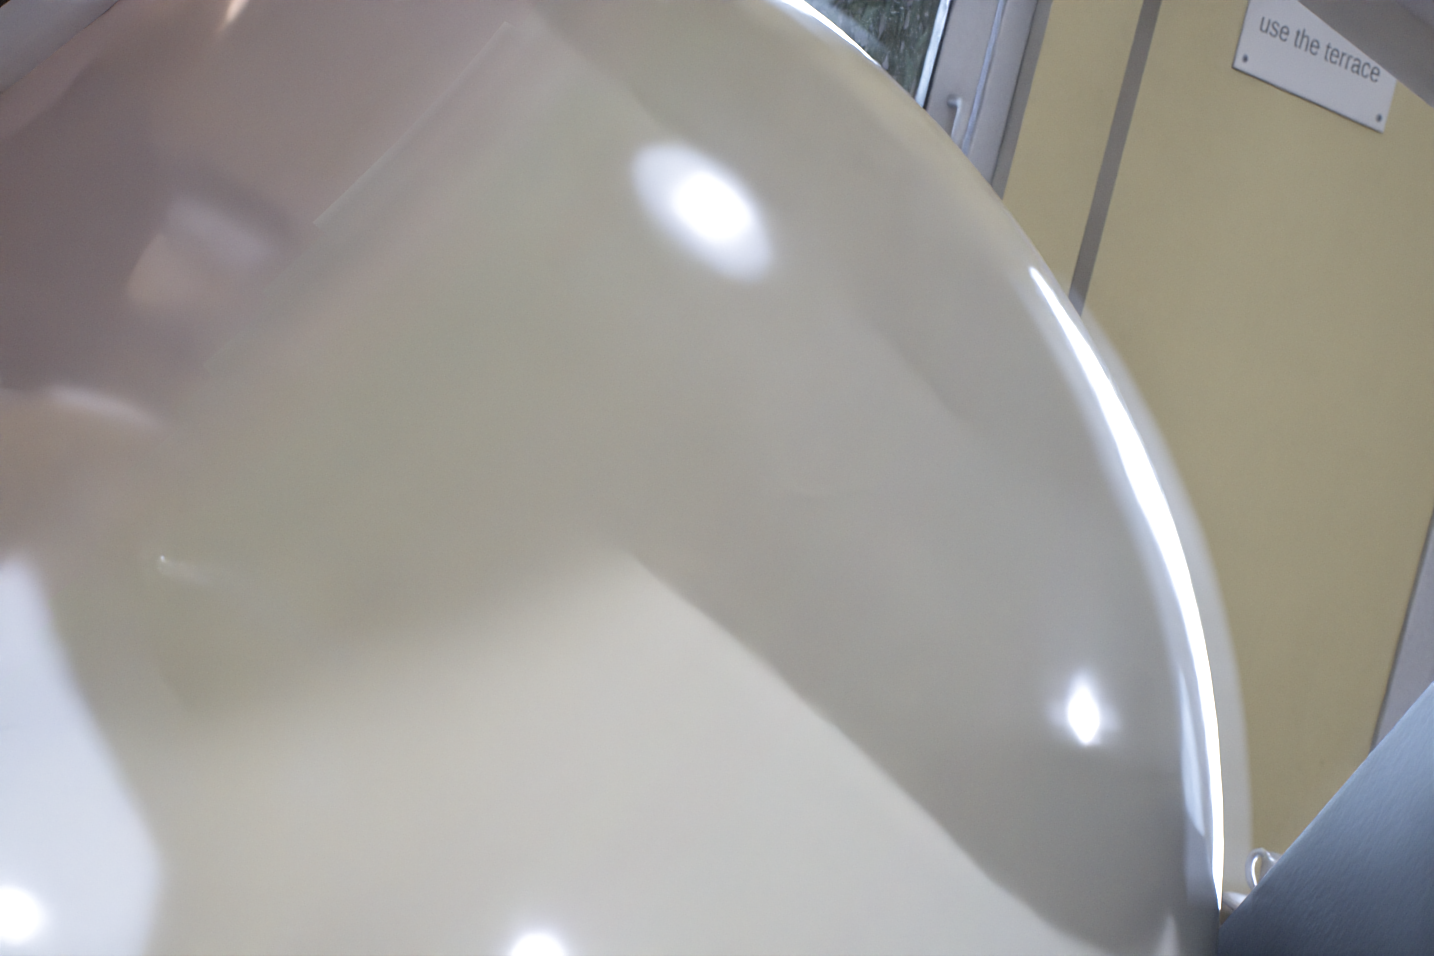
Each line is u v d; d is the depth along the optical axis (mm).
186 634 101
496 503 106
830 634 111
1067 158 2775
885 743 111
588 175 116
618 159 117
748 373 114
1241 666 2932
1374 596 2981
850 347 118
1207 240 2846
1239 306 2870
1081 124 2775
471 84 117
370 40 117
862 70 138
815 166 124
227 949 98
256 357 106
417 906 100
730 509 110
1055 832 116
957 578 116
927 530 116
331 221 110
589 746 104
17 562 102
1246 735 2946
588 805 103
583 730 104
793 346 116
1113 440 134
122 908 98
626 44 123
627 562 107
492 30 120
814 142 126
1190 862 128
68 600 101
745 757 107
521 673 104
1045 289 138
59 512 103
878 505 115
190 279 107
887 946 108
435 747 102
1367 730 3002
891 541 114
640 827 104
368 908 100
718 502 110
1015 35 2768
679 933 104
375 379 107
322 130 113
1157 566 133
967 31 2755
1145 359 2839
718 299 115
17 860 98
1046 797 117
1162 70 2800
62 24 115
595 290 112
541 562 105
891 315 121
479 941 101
